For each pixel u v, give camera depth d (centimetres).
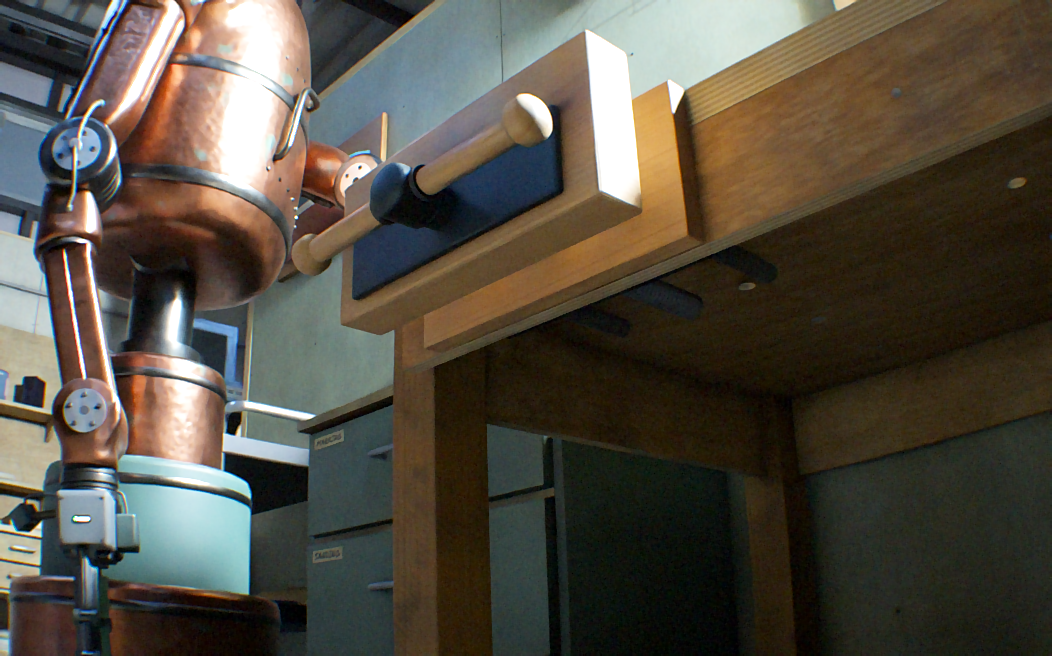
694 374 128.4
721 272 96.4
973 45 53.4
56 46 481.1
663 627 132.8
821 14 160.6
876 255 93.2
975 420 118.7
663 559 137.2
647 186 69.7
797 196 61.8
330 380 256.3
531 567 125.2
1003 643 112.0
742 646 144.2
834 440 135.2
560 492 127.1
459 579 88.5
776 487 135.0
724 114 68.2
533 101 59.2
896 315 109.7
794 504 135.1
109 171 105.1
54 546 105.8
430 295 74.5
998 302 106.7
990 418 117.1
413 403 95.5
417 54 262.9
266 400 282.3
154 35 113.7
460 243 68.7
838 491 138.7
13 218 440.8
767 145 64.6
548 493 128.7
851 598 132.2
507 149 61.5
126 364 116.6
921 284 100.8
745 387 135.2
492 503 136.6
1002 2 52.1
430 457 91.4
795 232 88.0
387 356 238.0
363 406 162.2
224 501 114.7
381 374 238.2
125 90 109.4
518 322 80.3
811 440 138.2
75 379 88.8
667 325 110.4
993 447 121.1
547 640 119.8
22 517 85.3
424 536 89.4
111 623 86.7
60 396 87.5
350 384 248.1
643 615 130.6
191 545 108.4
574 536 125.6
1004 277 99.4
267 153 128.1
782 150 63.6
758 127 65.6
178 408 117.2
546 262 76.2
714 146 68.3
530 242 66.2
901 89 57.1
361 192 82.3
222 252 126.1
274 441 272.9
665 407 123.6
